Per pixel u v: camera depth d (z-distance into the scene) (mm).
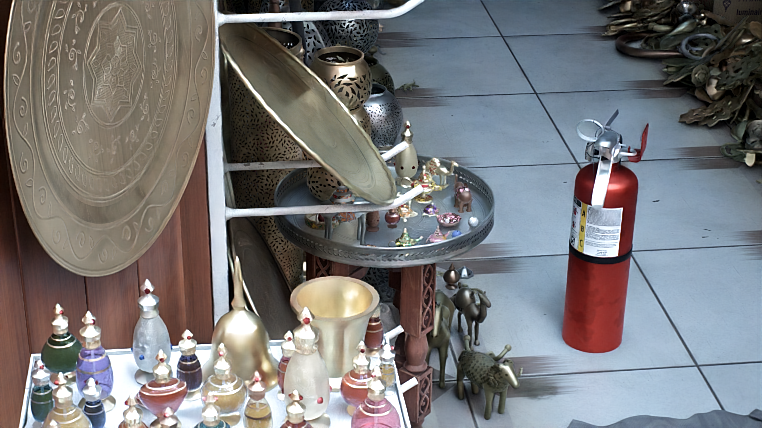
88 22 1305
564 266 2657
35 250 1329
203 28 1523
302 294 1122
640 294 2569
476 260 2673
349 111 1861
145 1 1405
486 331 2448
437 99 3375
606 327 2369
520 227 2795
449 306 2309
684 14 3667
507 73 3531
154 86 1447
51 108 1263
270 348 1133
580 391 2289
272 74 1733
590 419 2221
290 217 1974
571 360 2371
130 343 1558
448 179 2092
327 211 1707
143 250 1452
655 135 3204
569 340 2406
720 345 2418
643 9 3780
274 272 1943
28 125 1220
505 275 2624
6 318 1299
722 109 3288
